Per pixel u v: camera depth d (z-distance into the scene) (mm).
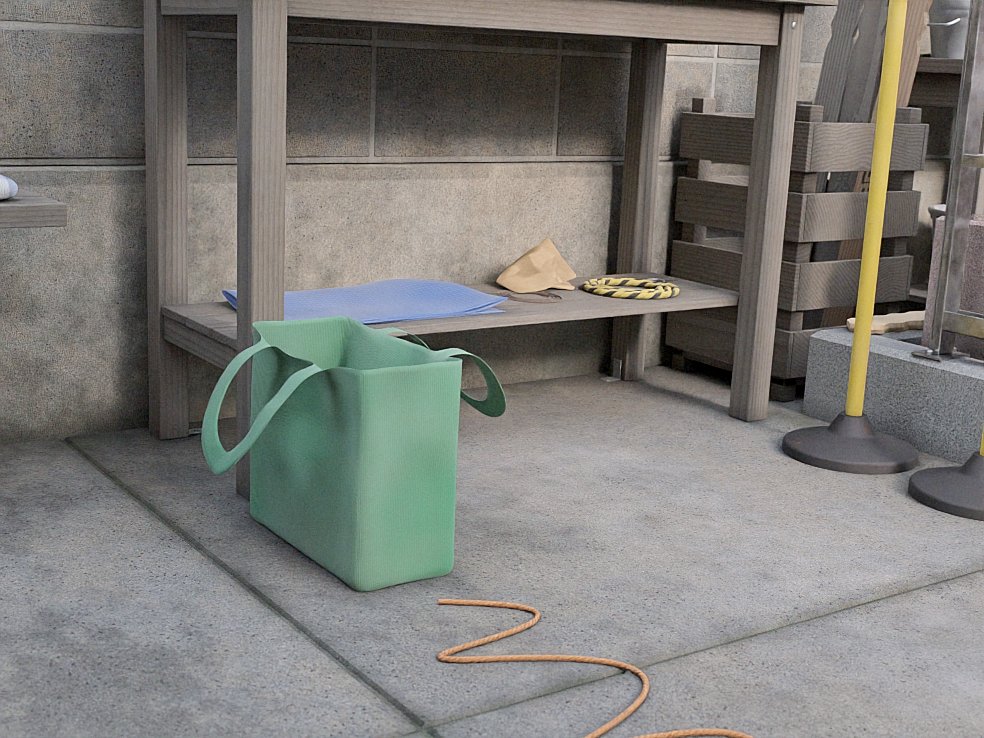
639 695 1345
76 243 2078
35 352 2078
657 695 1347
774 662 1434
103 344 2137
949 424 2218
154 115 2029
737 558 1735
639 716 1302
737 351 2412
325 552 1623
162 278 2082
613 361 2703
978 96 2169
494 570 1657
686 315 2747
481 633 1474
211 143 2181
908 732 1294
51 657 1371
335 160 2318
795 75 2293
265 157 1770
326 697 1312
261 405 1744
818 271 2527
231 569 1625
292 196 2271
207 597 1538
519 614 1529
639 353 2686
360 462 1533
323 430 1622
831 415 2426
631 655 1436
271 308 1821
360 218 2354
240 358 1665
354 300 2140
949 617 1575
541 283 2370
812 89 2943
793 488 2038
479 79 2449
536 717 1291
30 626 1441
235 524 1777
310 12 1772
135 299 2151
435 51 2384
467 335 2538
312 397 1641
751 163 2342
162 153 2040
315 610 1515
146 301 2163
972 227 2274
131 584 1565
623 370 2680
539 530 1806
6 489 1875
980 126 2188
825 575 1690
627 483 2026
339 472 1572
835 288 2565
